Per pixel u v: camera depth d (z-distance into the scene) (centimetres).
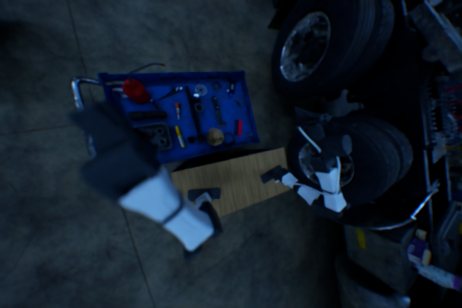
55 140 101.1
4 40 91.2
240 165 76.8
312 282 203.7
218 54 153.2
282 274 181.6
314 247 206.1
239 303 156.7
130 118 51.1
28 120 95.6
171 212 18.8
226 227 152.6
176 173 64.3
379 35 89.7
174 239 132.1
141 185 16.4
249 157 79.1
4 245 89.5
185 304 134.1
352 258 140.8
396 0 97.7
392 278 108.7
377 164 84.8
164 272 127.8
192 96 63.3
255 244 166.3
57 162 101.3
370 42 93.0
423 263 95.1
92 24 110.6
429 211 107.1
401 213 92.4
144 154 16.0
